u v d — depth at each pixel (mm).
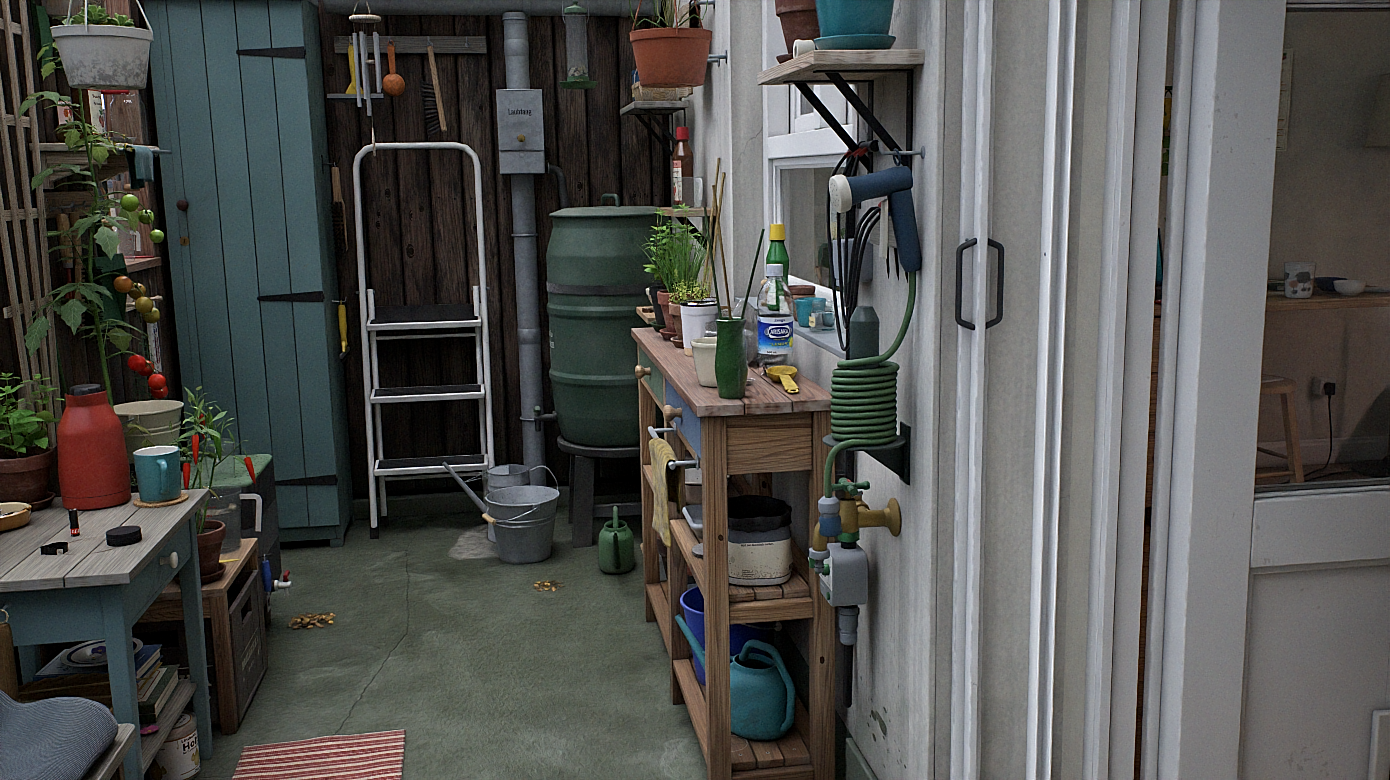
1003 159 1631
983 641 1747
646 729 2600
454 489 4333
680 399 2363
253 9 3609
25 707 1854
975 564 1686
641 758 2472
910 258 1673
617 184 4229
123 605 1992
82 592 1980
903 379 1826
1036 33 1610
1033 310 1674
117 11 3498
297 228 3732
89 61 2334
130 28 2354
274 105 3663
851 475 2094
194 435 2473
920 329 1706
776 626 2549
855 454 2103
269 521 3148
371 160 4079
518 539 3699
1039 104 1627
